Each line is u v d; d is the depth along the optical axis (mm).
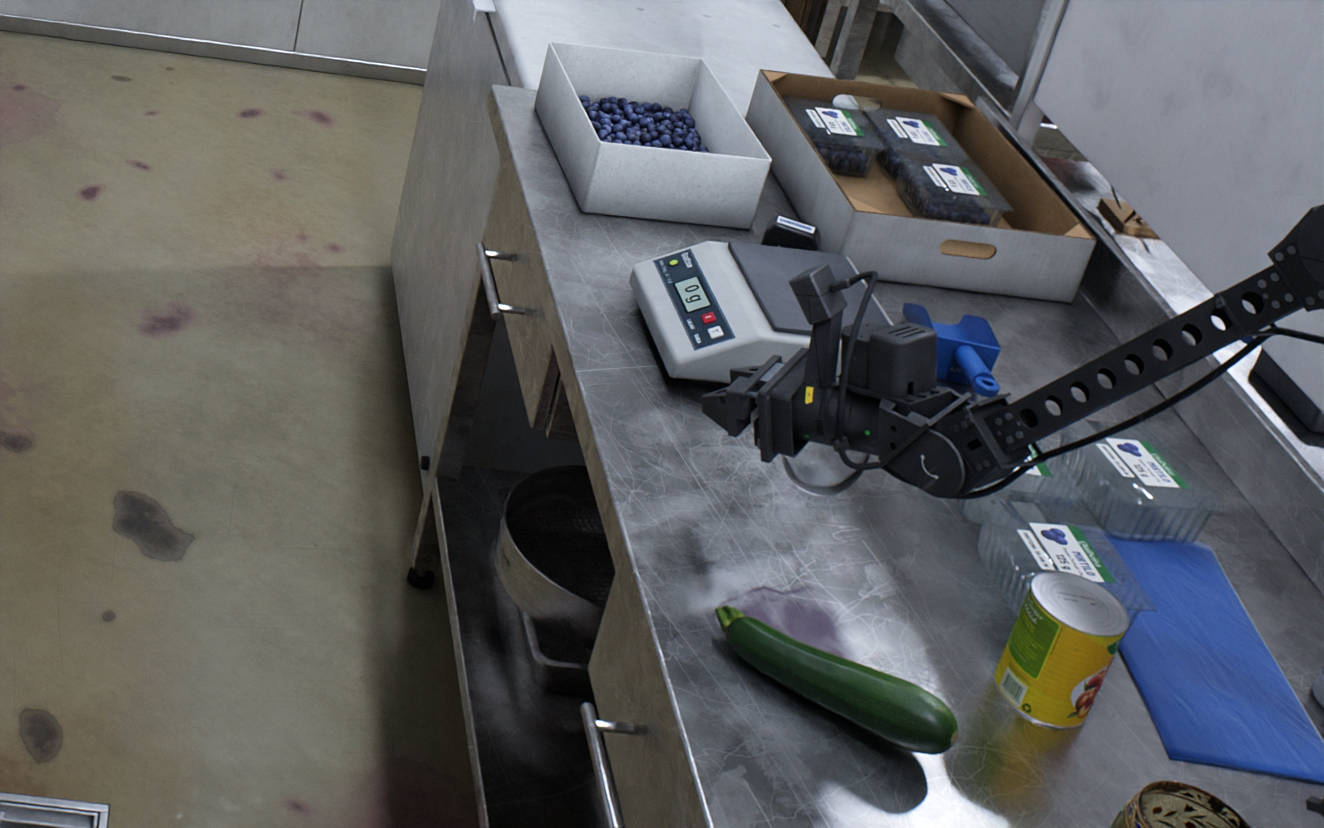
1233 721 1469
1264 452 1757
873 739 1400
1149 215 2104
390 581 2769
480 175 2783
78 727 2414
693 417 1783
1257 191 1906
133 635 2588
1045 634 1421
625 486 1662
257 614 2662
